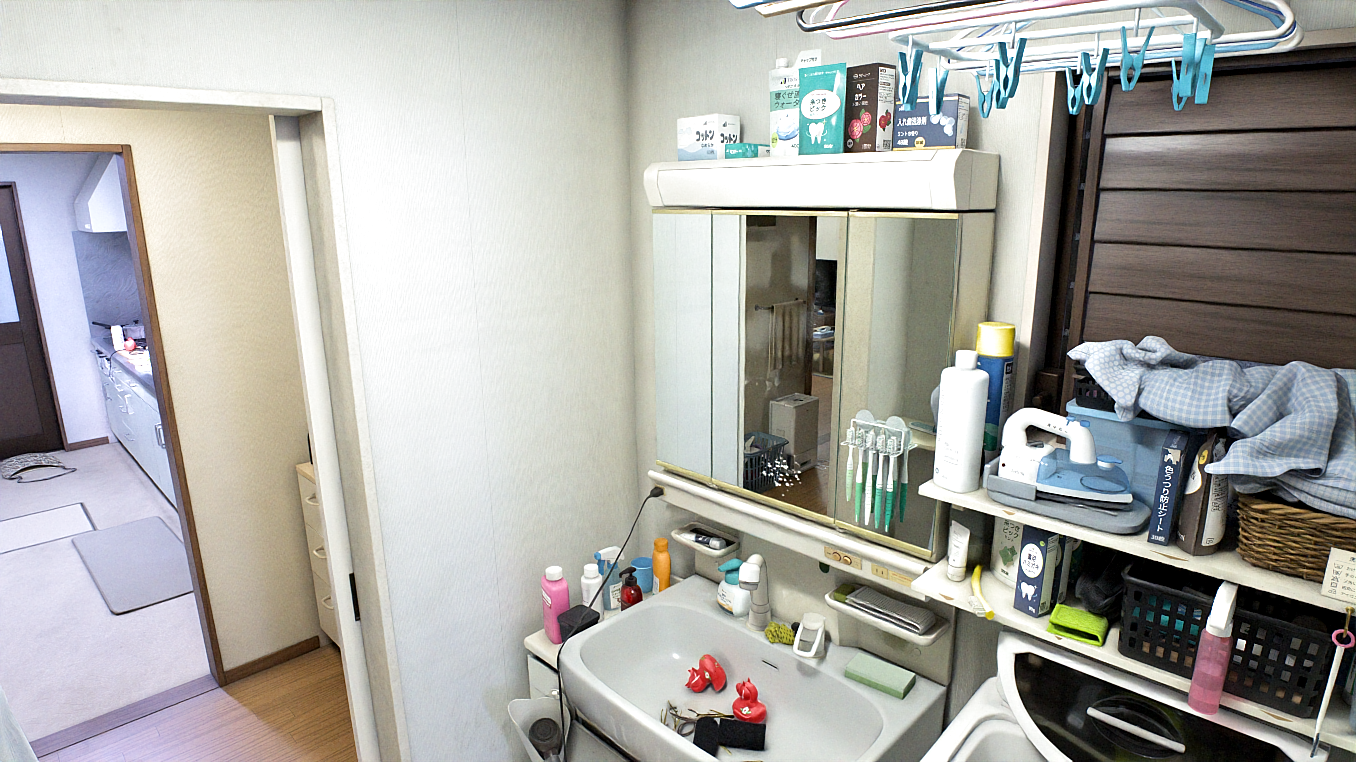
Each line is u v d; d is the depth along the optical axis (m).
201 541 2.726
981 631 1.533
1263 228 1.117
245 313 2.712
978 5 0.700
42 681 2.854
